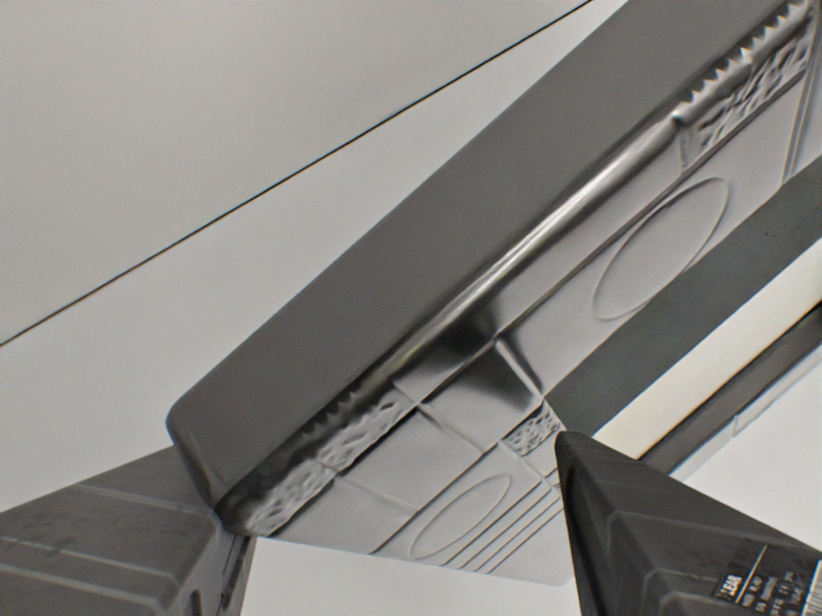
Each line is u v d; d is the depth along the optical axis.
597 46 0.077
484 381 0.087
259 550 0.293
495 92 0.314
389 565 0.281
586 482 0.091
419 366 0.074
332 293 0.078
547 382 0.100
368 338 0.074
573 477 0.100
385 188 0.315
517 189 0.074
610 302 0.093
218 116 0.267
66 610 0.055
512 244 0.072
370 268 0.077
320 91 0.282
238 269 0.322
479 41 0.302
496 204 0.075
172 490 0.078
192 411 0.078
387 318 0.074
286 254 0.319
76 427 0.323
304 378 0.075
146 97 0.241
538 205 0.073
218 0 0.219
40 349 0.335
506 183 0.075
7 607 0.055
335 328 0.076
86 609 0.055
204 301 0.323
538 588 0.267
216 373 0.079
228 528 0.075
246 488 0.073
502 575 0.179
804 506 0.254
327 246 0.315
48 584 0.058
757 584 0.066
